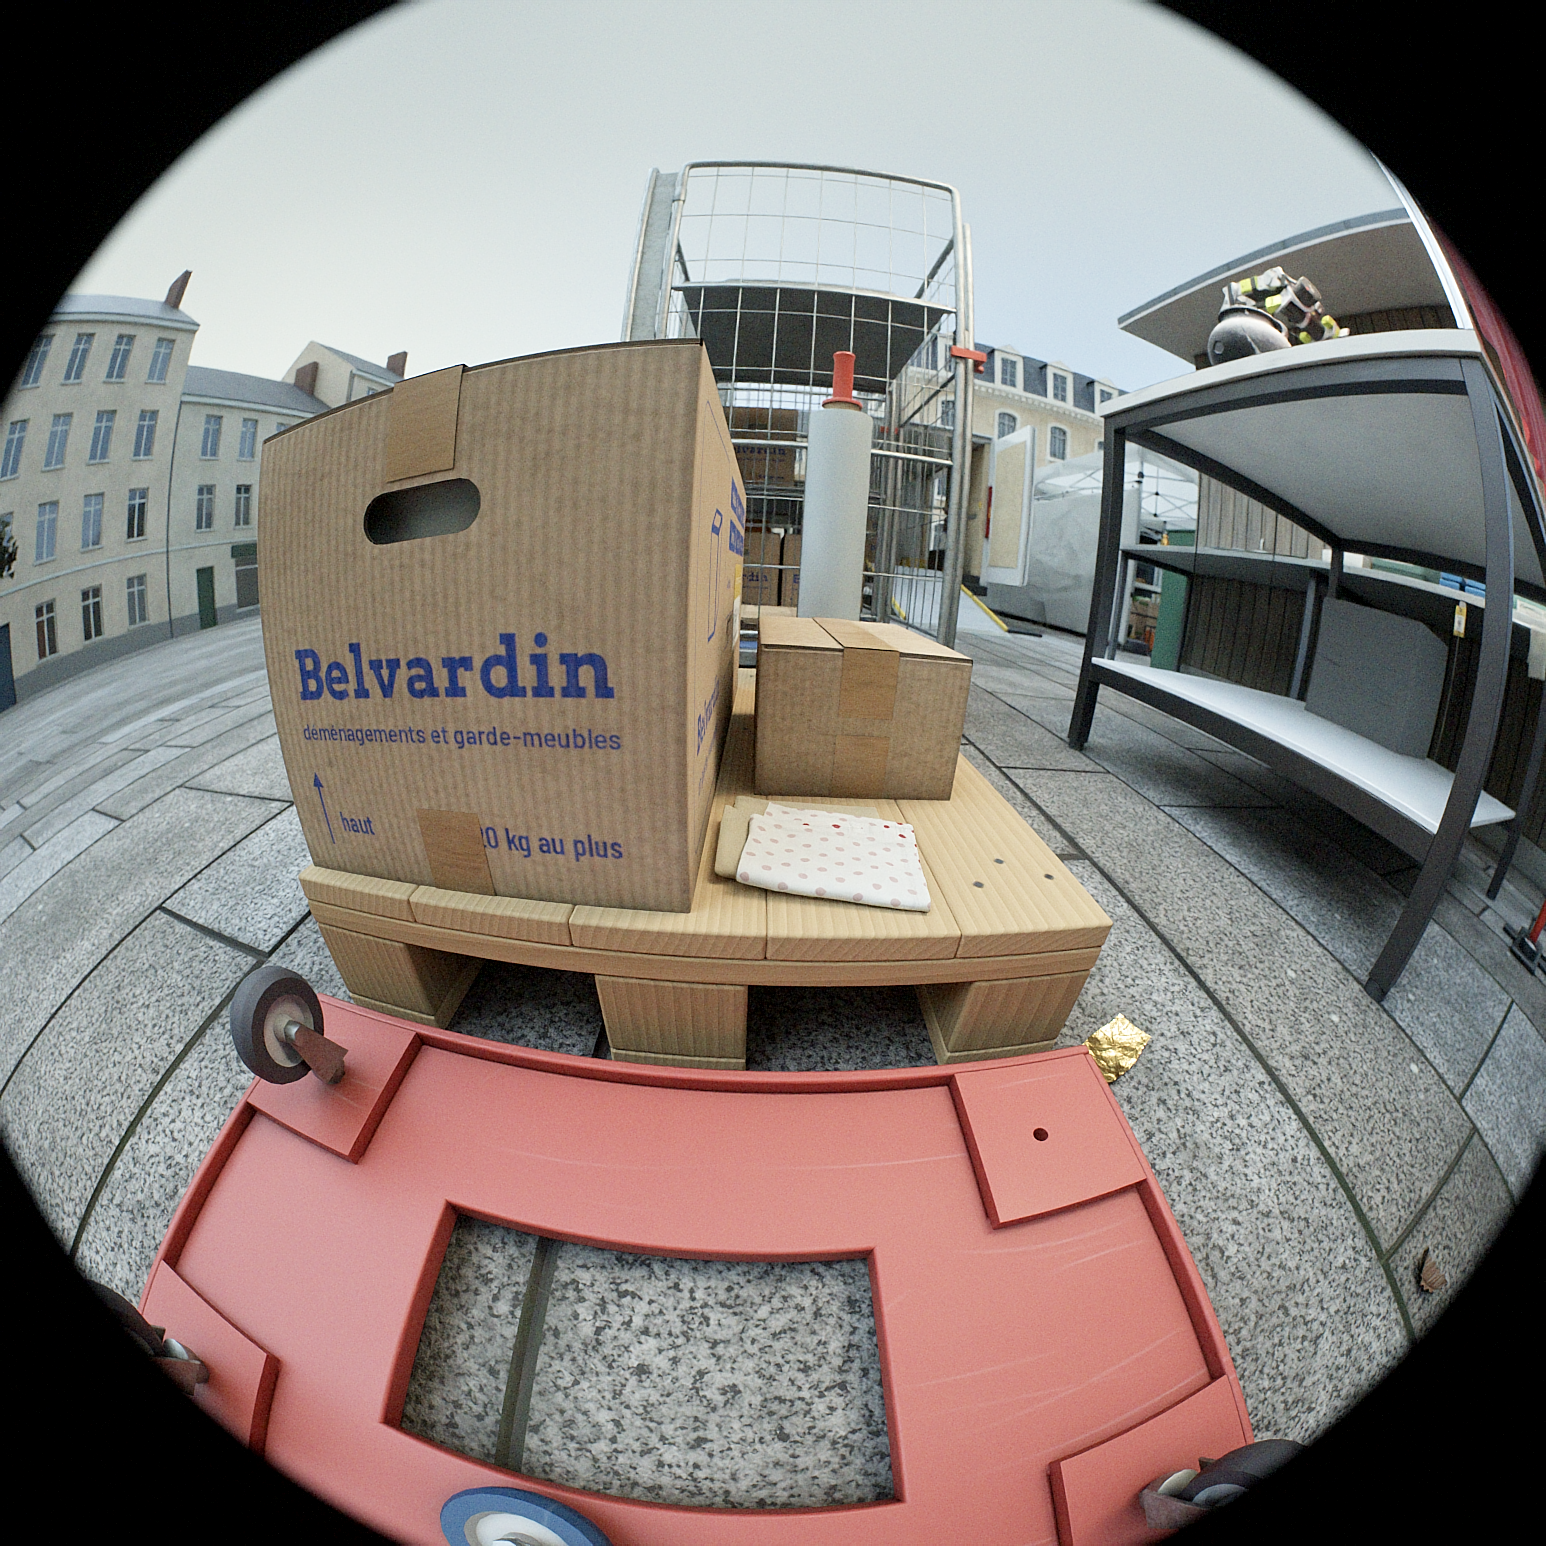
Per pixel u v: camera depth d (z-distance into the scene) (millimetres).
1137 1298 136
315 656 240
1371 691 685
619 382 199
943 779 478
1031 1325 141
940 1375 124
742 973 308
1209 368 520
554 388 198
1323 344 261
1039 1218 204
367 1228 153
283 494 198
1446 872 232
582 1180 228
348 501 208
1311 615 1277
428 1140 224
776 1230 212
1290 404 446
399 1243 153
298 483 197
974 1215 214
